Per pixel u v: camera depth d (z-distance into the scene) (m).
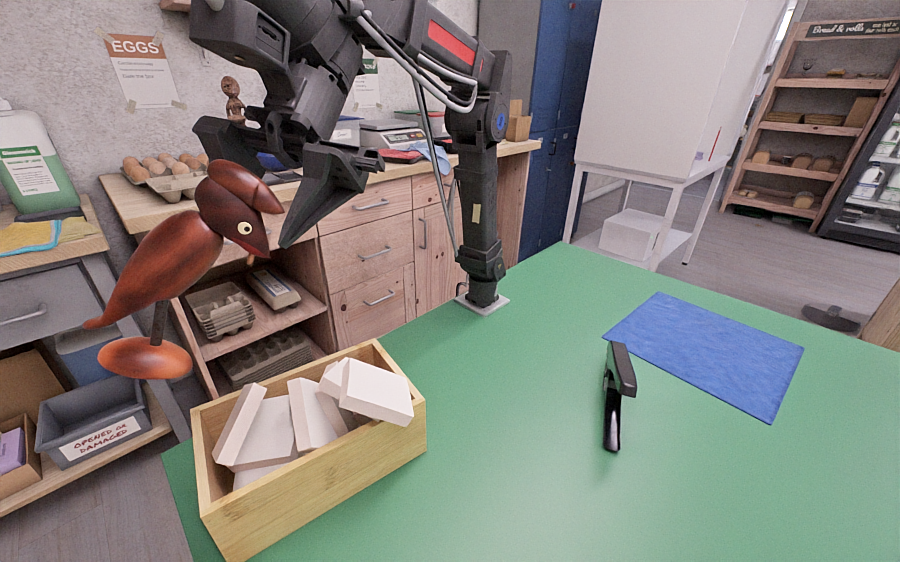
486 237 0.652
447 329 0.701
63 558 1.015
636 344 0.665
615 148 1.940
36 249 0.807
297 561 0.365
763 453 0.477
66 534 1.068
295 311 1.357
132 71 1.171
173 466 0.451
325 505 0.400
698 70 1.584
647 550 0.377
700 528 0.396
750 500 0.423
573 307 0.773
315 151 0.268
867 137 3.028
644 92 1.758
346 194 0.317
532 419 0.519
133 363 0.278
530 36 1.875
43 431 1.044
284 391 0.464
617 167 1.970
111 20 1.102
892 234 2.800
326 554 0.370
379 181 1.305
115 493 1.173
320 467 0.371
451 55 0.431
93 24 1.080
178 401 1.504
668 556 0.372
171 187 0.919
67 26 1.047
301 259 1.416
